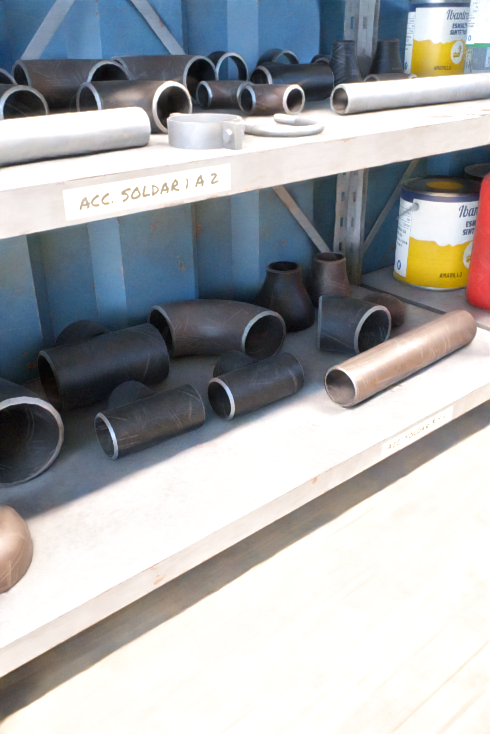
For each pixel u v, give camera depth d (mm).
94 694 680
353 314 1041
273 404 952
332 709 662
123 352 935
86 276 1063
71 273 1045
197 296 1204
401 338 1002
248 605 781
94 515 741
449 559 845
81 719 655
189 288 1157
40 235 991
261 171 588
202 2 1029
